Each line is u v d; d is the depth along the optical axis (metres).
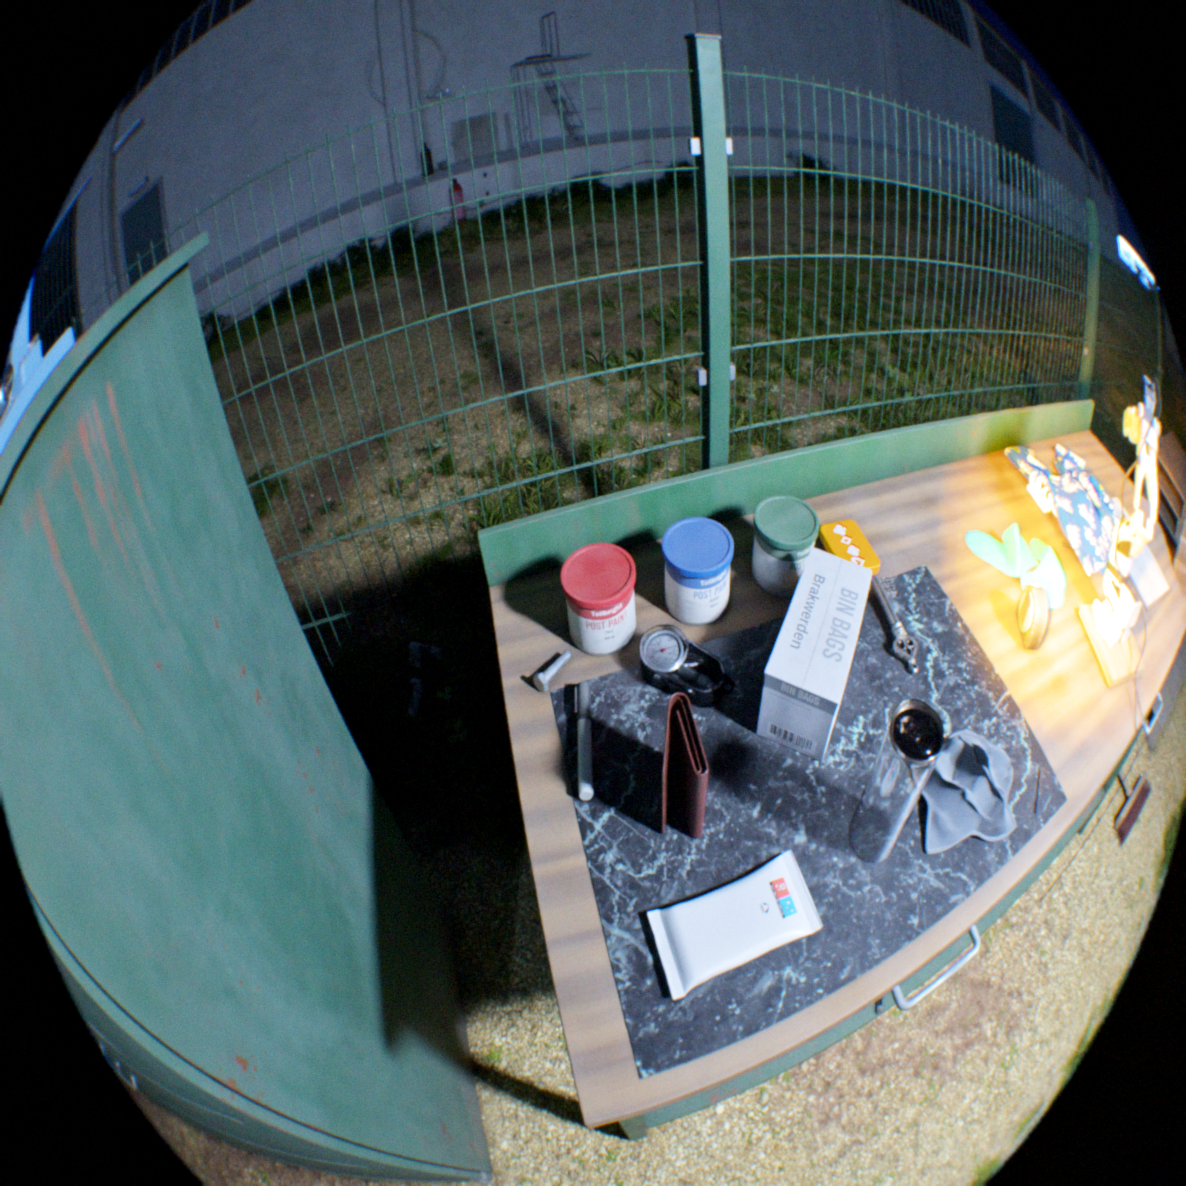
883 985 0.450
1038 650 0.676
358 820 0.929
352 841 0.872
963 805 0.528
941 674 0.685
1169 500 1.622
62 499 0.272
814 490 0.951
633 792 0.644
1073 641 0.669
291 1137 0.389
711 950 0.498
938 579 0.801
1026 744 0.583
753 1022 0.457
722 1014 0.468
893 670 0.703
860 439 0.920
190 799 0.429
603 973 0.512
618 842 0.605
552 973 0.516
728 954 0.494
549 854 0.604
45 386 0.209
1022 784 0.548
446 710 1.817
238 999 0.394
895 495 0.946
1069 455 0.972
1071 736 0.567
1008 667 0.670
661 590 0.850
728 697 0.714
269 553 0.761
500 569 0.879
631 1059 0.450
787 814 0.599
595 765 0.672
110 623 0.342
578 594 0.740
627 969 0.511
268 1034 0.422
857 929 0.497
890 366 3.088
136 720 0.362
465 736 1.660
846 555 0.825
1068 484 0.876
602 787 0.652
